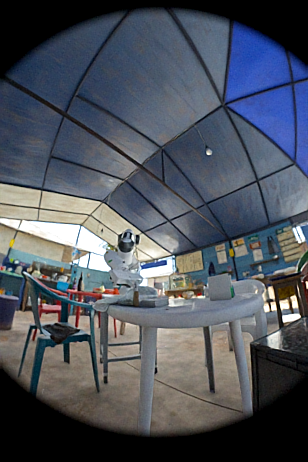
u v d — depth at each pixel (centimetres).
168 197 277.4
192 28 58.5
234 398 42.6
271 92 95.3
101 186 259.8
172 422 33.0
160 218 337.7
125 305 51.1
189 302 60.2
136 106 126.9
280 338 44.5
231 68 91.6
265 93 100.0
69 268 356.9
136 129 162.4
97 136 103.3
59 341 54.8
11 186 173.0
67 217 351.0
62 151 157.9
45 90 78.9
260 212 257.9
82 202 300.7
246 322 86.1
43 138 126.2
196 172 224.3
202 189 251.3
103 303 50.4
